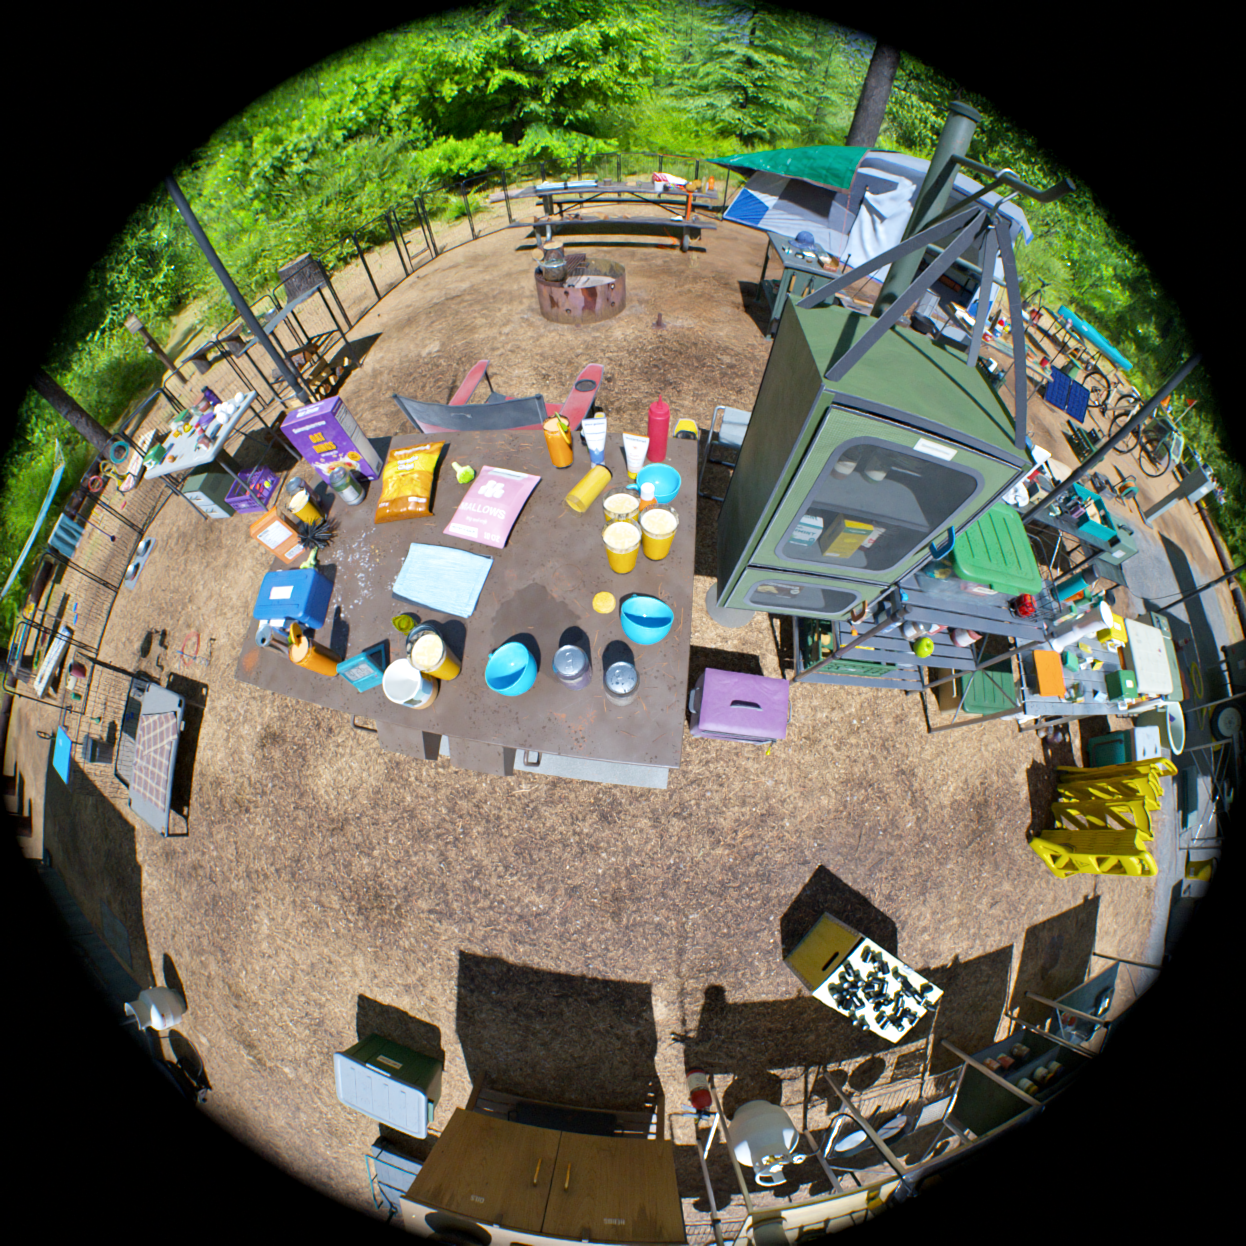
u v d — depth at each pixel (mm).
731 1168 833
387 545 944
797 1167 783
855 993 986
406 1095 835
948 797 1562
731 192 5133
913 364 487
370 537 955
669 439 1048
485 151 4247
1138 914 975
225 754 1640
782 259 2092
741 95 3825
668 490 968
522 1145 652
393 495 932
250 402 1711
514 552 926
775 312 2521
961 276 3970
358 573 917
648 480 968
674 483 953
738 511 941
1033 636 910
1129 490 2205
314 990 1203
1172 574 2093
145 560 2174
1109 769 1141
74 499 2620
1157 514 2146
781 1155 686
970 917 1309
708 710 1484
